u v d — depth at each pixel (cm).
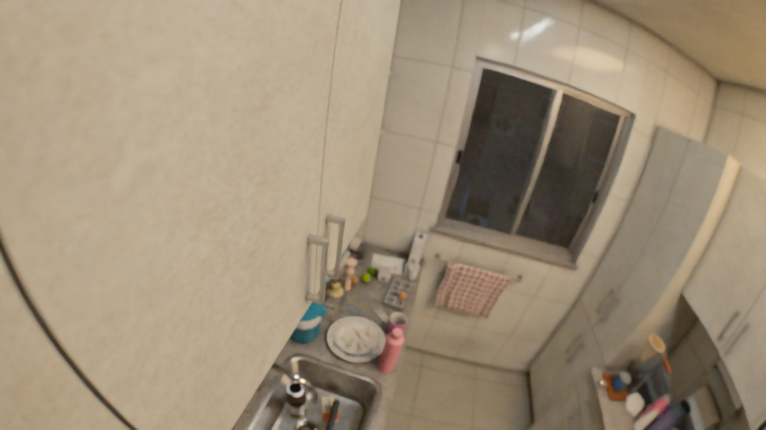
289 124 31.3
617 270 127.9
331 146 46.2
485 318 191.8
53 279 9.4
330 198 52.8
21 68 5.4
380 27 52.9
